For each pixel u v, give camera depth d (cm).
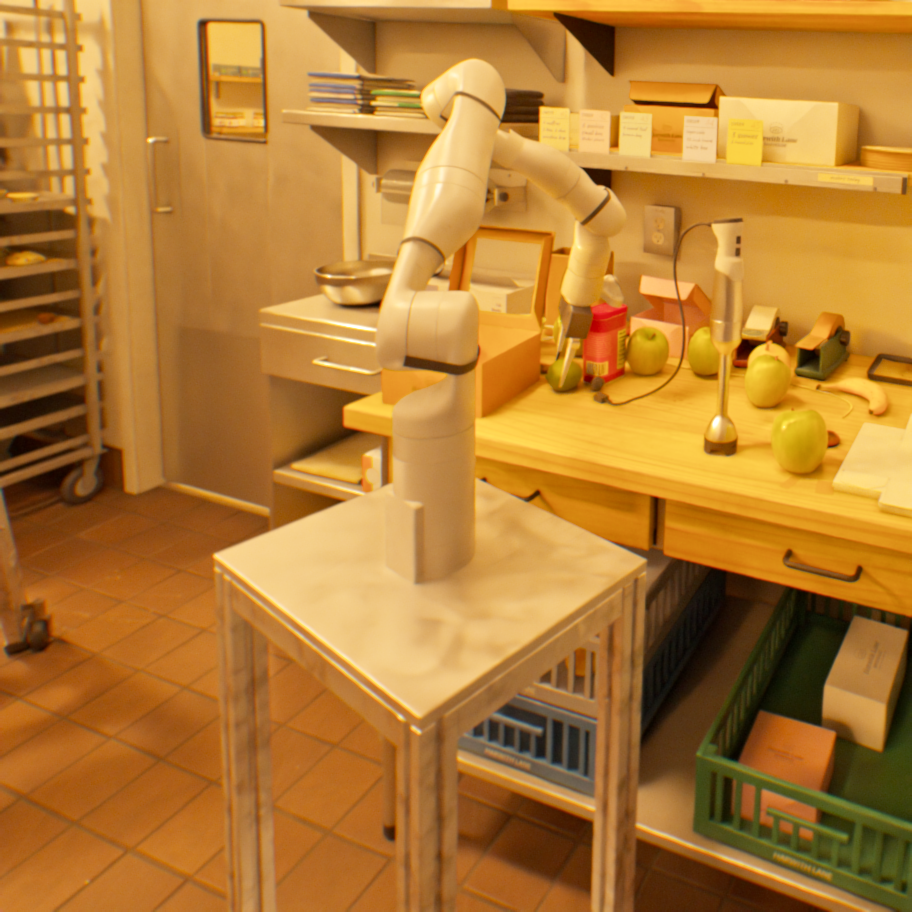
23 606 193.3
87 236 255.2
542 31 189.3
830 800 121.2
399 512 88.1
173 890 139.2
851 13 145.1
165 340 268.4
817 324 168.7
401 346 84.5
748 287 190.2
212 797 157.6
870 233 179.0
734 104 156.4
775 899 142.8
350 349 182.4
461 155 102.5
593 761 135.2
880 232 178.2
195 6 247.5
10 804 154.1
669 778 140.9
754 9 151.0
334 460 201.9
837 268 182.4
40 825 150.1
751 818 132.4
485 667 75.5
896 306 178.8
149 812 153.8
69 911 135.0
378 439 215.3
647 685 162.0
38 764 163.2
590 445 125.6
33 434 272.4
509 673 77.9
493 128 111.2
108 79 252.3
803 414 118.9
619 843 96.7
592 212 130.7
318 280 194.1
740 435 132.4
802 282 185.6
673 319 188.5
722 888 144.3
